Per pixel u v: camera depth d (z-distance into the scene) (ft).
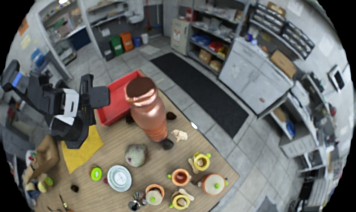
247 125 4.577
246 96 4.752
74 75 5.978
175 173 0.922
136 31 7.223
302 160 3.115
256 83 3.876
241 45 3.436
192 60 6.920
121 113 1.189
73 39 6.393
